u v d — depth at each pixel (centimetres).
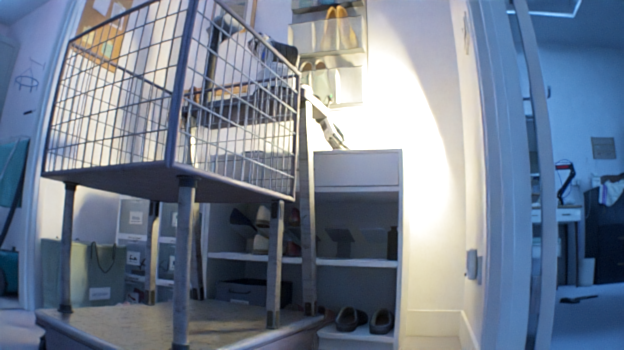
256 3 218.6
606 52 342.2
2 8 307.3
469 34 109.2
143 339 77.4
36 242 141.2
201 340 83.7
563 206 302.4
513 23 347.1
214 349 77.4
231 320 111.2
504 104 88.9
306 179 126.3
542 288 80.4
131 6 196.2
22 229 141.9
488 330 82.5
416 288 166.4
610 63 339.2
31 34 314.7
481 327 85.4
